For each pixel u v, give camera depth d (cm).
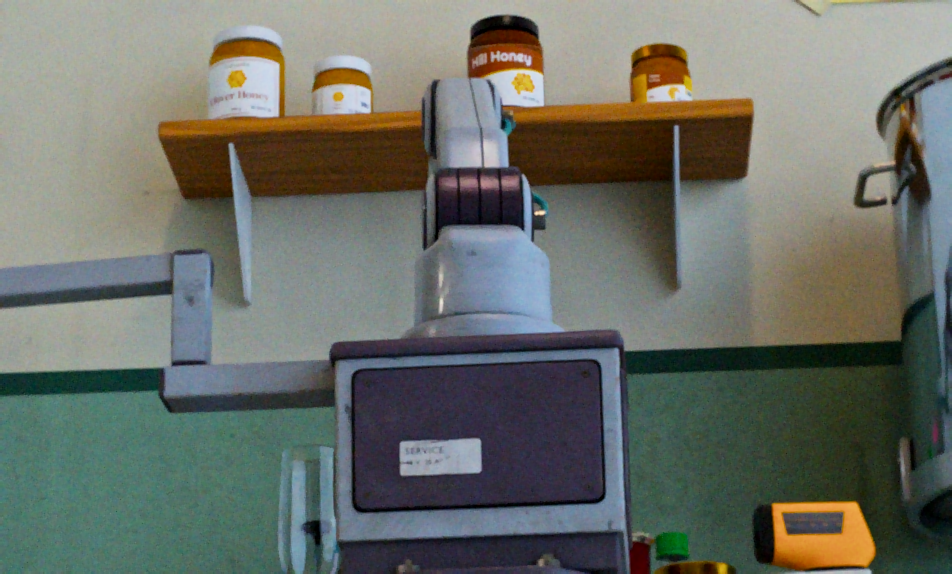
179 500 279.8
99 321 286.7
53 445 282.5
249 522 278.6
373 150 278.6
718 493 276.9
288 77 294.8
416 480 184.9
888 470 276.7
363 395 187.2
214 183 286.2
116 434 282.5
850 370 280.4
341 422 187.0
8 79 296.6
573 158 281.7
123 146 293.2
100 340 286.0
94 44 297.4
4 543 279.3
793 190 287.3
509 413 186.0
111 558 278.1
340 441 186.6
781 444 278.2
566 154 280.6
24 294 198.6
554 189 288.8
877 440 277.8
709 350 281.9
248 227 286.6
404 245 287.6
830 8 294.0
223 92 280.6
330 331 284.9
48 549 278.8
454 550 183.8
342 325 285.1
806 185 287.4
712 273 284.7
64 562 278.3
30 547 279.0
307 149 278.0
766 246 285.4
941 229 251.9
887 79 290.9
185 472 280.7
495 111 231.2
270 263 287.8
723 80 291.9
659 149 279.8
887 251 284.5
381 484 185.0
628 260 285.7
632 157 281.7
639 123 273.3
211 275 198.0
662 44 280.4
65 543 278.9
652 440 279.1
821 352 281.2
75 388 284.3
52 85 296.1
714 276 284.6
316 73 283.0
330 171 283.7
